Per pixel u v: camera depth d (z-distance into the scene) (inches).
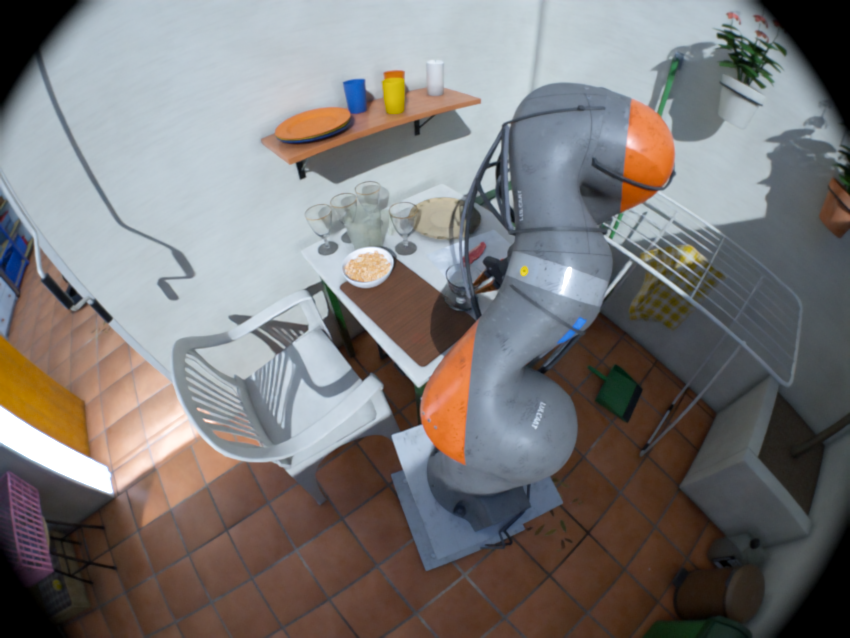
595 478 52.91
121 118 21.95
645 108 12.03
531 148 14.22
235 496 52.51
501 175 15.80
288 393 47.61
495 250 45.93
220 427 32.65
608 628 37.13
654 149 12.10
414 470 31.15
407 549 47.94
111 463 54.15
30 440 33.43
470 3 35.93
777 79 21.04
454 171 59.20
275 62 28.82
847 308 25.59
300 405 46.48
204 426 29.11
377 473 55.65
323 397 47.20
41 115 15.13
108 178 24.62
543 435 15.93
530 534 48.33
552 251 14.46
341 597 43.16
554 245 14.39
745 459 34.97
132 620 35.31
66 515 41.26
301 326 59.90
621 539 45.93
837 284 26.33
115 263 30.47
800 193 26.99
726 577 29.51
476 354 16.85
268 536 48.66
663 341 62.99
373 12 30.57
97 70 16.98
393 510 51.82
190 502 51.15
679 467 51.96
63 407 52.79
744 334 45.53
